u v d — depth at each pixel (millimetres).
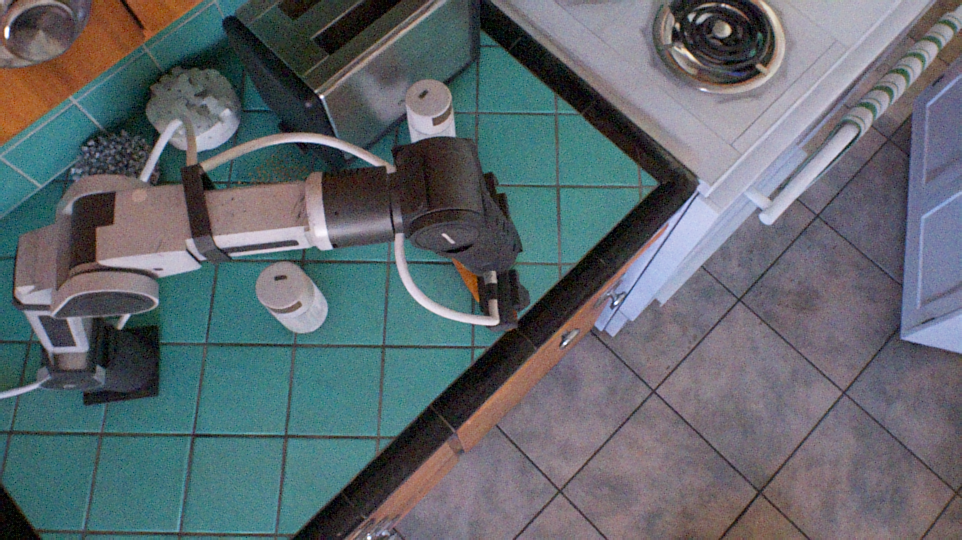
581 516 1663
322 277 891
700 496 1680
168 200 495
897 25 1086
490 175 661
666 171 936
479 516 1662
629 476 1694
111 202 505
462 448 1526
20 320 870
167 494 805
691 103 980
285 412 837
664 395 1757
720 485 1688
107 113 920
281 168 940
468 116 967
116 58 496
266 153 947
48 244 525
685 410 1745
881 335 1811
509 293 624
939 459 1711
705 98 983
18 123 475
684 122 970
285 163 942
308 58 779
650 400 1753
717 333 1809
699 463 1704
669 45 1003
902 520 1665
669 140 961
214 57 993
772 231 1902
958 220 1601
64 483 808
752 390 1763
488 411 1218
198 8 908
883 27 1085
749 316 1825
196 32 934
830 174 1958
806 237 1897
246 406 838
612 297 1255
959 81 1733
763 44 990
